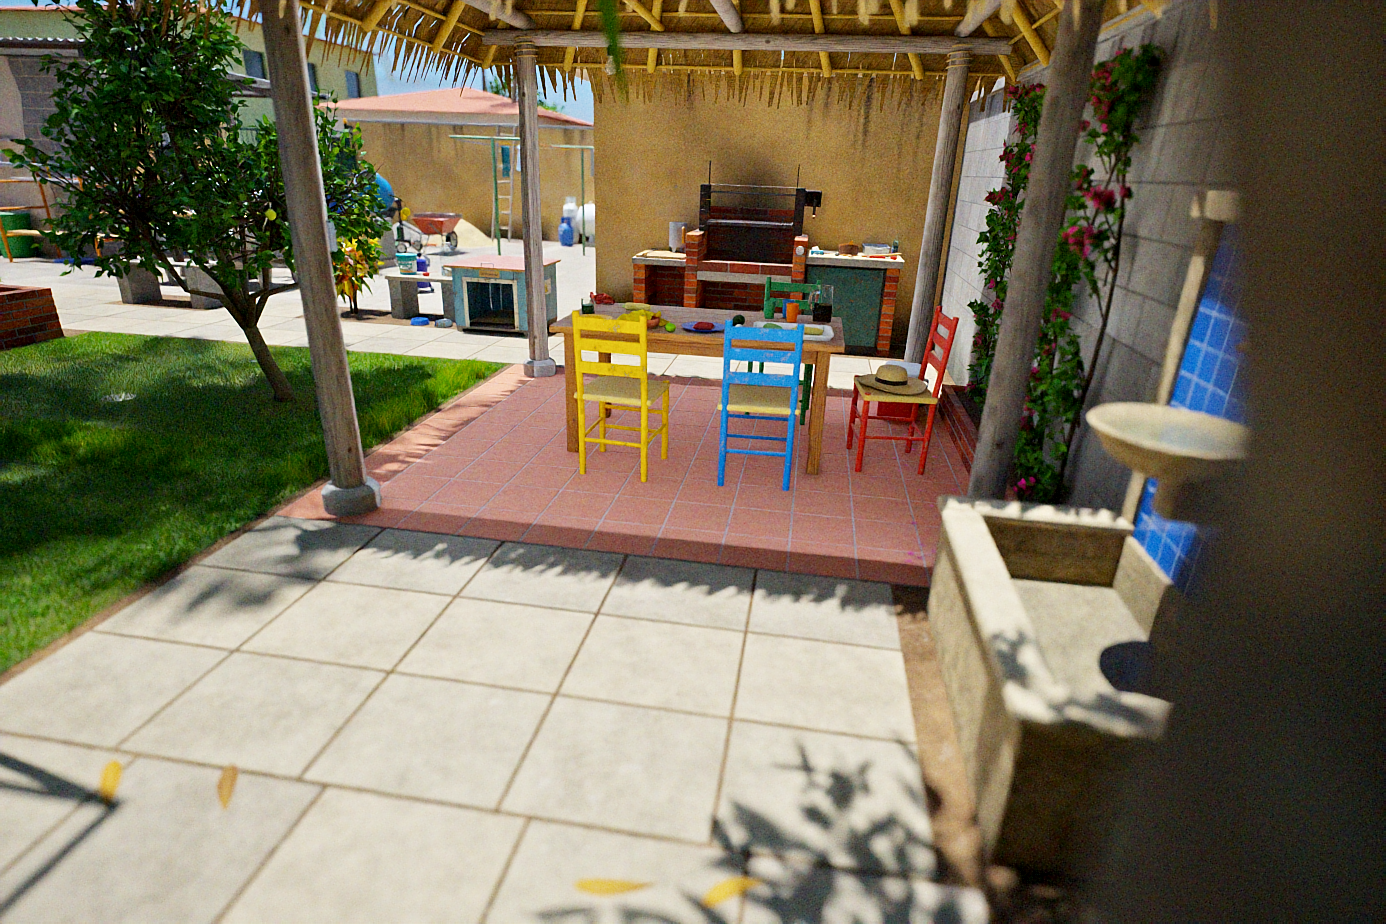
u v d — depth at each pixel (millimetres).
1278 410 171
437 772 2075
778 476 4171
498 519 3543
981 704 2046
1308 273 152
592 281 10795
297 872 1771
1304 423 165
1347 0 127
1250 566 197
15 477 3781
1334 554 169
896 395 4114
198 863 1783
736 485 4031
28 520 3359
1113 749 1690
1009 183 4691
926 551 3404
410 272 7749
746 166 7186
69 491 3653
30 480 3754
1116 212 2890
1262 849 199
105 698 2301
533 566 3147
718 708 2364
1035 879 1834
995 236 4687
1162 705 257
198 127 4236
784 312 4552
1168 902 252
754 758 2170
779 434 4836
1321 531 171
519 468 4139
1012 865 1857
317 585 2945
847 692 2460
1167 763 253
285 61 2858
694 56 5243
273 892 1721
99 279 9376
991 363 5058
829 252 6851
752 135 7078
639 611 2860
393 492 3781
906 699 2438
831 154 7032
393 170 15873
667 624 2786
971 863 1870
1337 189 140
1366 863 161
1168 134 2753
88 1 3875
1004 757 1803
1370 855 160
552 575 3084
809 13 4813
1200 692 231
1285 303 159
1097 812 1759
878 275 6772
